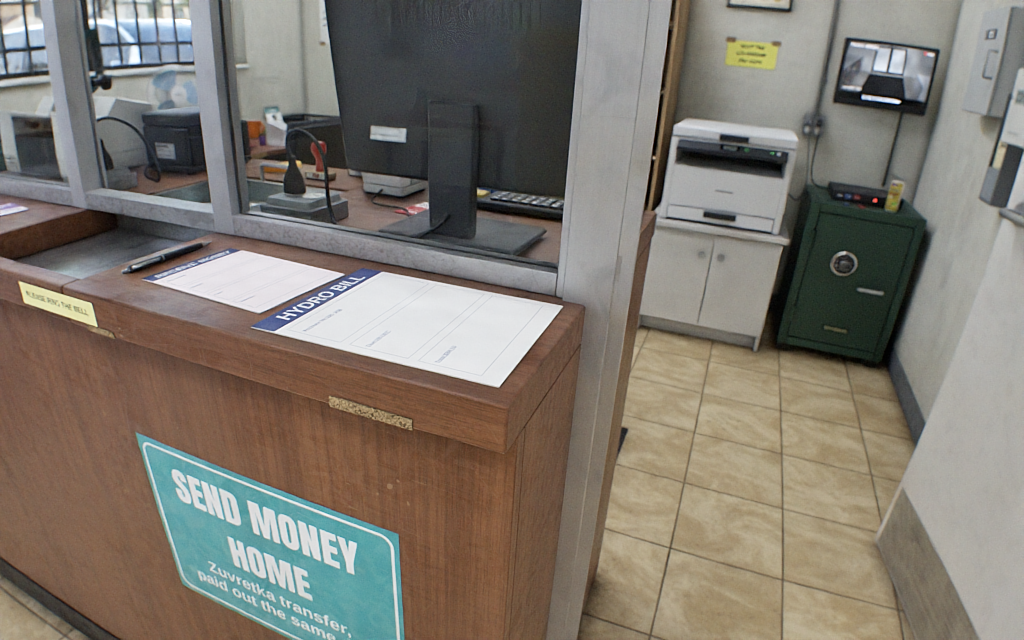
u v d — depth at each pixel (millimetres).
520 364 548
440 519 608
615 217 634
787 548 1624
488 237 860
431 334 591
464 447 556
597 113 599
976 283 1850
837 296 2595
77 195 970
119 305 628
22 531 1138
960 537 1234
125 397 750
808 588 1492
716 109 2940
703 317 2771
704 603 1445
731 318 2723
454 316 634
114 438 805
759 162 2796
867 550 1619
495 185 831
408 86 800
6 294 725
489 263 721
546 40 700
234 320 601
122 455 815
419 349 560
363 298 665
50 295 678
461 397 496
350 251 793
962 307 1934
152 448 771
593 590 1472
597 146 612
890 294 2504
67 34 863
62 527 1025
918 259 2520
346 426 606
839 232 2490
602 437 753
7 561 1280
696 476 1903
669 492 1826
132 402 748
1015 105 1457
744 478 1904
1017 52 1657
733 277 2647
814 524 1715
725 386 2447
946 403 1387
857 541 1652
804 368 2630
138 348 695
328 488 657
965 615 1153
